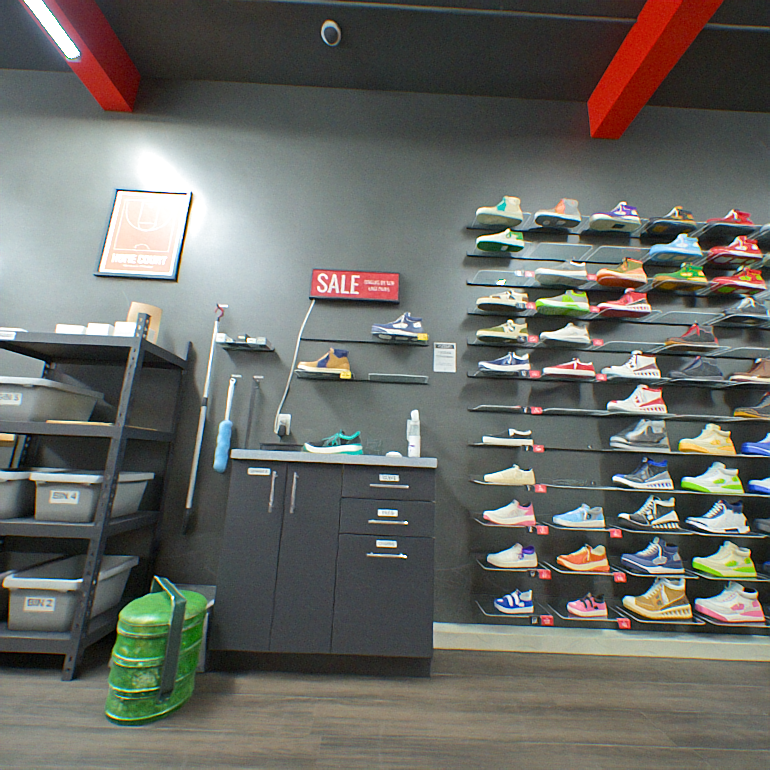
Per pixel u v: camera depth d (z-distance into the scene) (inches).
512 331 81.06
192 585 69.65
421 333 80.90
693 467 80.31
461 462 79.42
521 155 98.04
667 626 73.07
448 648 67.88
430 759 42.41
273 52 93.54
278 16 85.83
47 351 77.19
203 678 55.68
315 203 93.25
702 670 64.43
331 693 53.51
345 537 60.48
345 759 41.87
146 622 47.83
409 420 81.02
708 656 68.53
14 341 70.78
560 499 78.14
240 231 90.95
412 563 59.81
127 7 85.41
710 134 101.05
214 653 58.68
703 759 44.30
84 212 91.17
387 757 42.42
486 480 73.56
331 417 81.00
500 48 90.33
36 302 85.52
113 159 94.86
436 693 54.62
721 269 91.55
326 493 61.98
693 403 83.59
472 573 74.46
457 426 81.18
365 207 93.31
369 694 53.67
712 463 80.60
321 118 99.30
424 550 60.30
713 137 100.84
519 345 85.23
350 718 48.53
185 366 80.97
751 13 81.30
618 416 81.97
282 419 78.69
